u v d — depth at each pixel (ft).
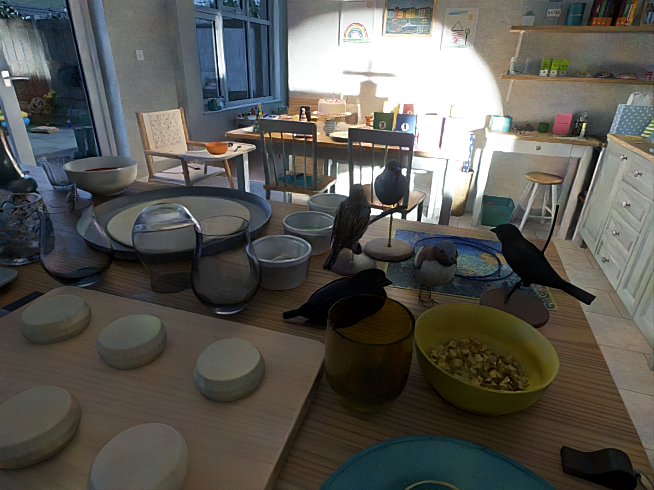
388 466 0.944
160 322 1.290
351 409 1.169
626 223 7.068
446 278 1.521
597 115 9.741
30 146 9.703
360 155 7.138
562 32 9.252
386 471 0.934
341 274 1.898
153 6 11.813
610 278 7.320
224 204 2.666
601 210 8.344
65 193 2.896
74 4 10.152
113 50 10.769
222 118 16.100
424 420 1.140
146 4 11.558
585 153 9.078
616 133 8.694
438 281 1.531
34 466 0.909
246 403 1.095
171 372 1.194
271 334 1.374
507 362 1.315
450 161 7.366
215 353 1.158
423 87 10.780
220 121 16.003
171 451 0.868
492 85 10.224
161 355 1.261
